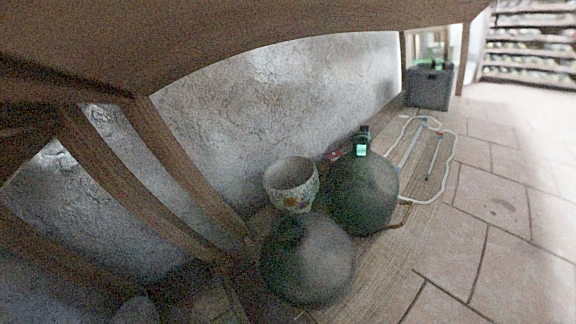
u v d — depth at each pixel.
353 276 0.206
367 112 0.927
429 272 0.303
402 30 0.730
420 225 0.325
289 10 0.157
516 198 0.263
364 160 0.294
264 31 0.226
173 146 0.311
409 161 0.513
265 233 0.509
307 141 0.685
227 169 0.514
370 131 0.775
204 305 0.340
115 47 0.067
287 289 0.193
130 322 0.159
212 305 0.337
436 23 0.446
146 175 0.361
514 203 0.260
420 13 0.252
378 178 0.282
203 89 0.382
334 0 0.148
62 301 0.156
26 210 0.146
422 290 0.277
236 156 0.519
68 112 0.153
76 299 0.196
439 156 0.461
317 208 0.521
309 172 0.492
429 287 0.273
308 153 0.715
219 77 0.392
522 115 0.453
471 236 0.298
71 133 0.165
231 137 0.485
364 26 0.417
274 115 0.545
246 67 0.425
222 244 0.614
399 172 0.496
